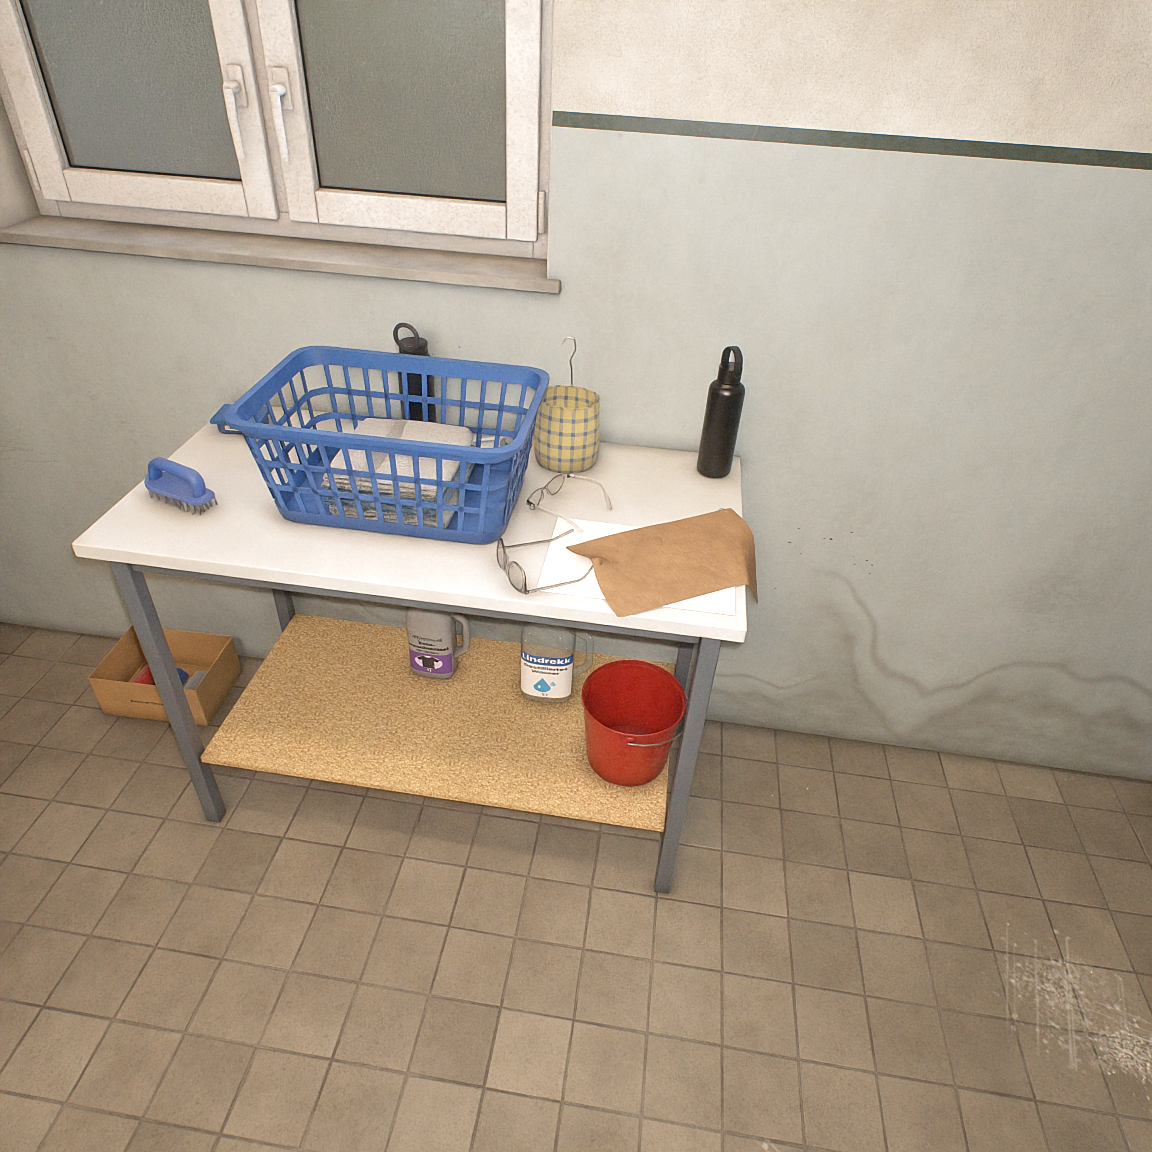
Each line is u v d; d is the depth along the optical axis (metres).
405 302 1.706
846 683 2.159
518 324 1.699
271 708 1.960
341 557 1.440
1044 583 1.886
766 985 1.715
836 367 1.655
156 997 1.641
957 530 1.837
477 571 1.424
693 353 1.681
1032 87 1.330
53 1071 1.526
